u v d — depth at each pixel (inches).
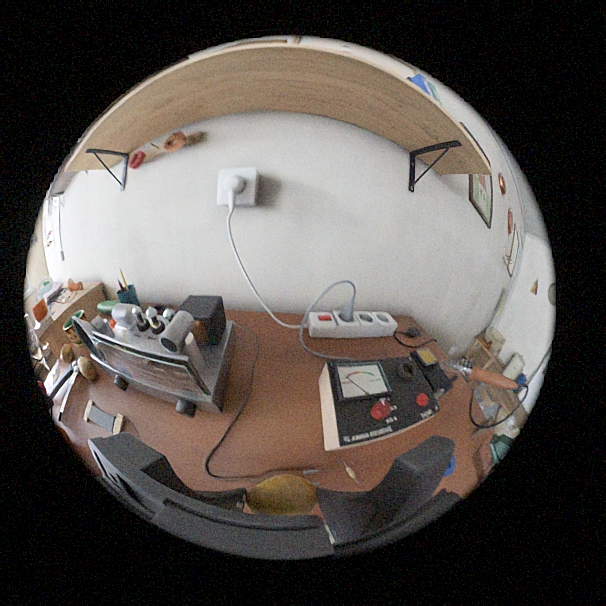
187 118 4.04
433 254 13.06
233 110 4.92
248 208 10.78
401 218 11.18
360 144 7.58
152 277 12.97
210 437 4.78
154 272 12.71
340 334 12.54
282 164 8.95
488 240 10.34
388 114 3.29
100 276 11.27
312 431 5.90
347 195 10.41
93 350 3.66
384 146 7.28
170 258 12.22
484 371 3.34
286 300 15.49
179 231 10.98
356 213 11.24
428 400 4.72
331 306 16.15
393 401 5.24
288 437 5.55
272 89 2.91
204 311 7.26
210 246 12.14
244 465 3.86
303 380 8.92
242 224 11.44
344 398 5.41
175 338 3.83
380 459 3.83
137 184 7.09
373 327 12.44
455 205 9.09
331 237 12.39
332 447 4.23
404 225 11.54
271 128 6.91
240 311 15.07
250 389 7.81
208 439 4.64
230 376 8.51
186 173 8.18
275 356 10.54
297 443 5.27
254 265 13.41
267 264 13.44
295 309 16.10
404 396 5.36
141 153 4.38
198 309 7.34
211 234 11.59
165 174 7.62
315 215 11.38
